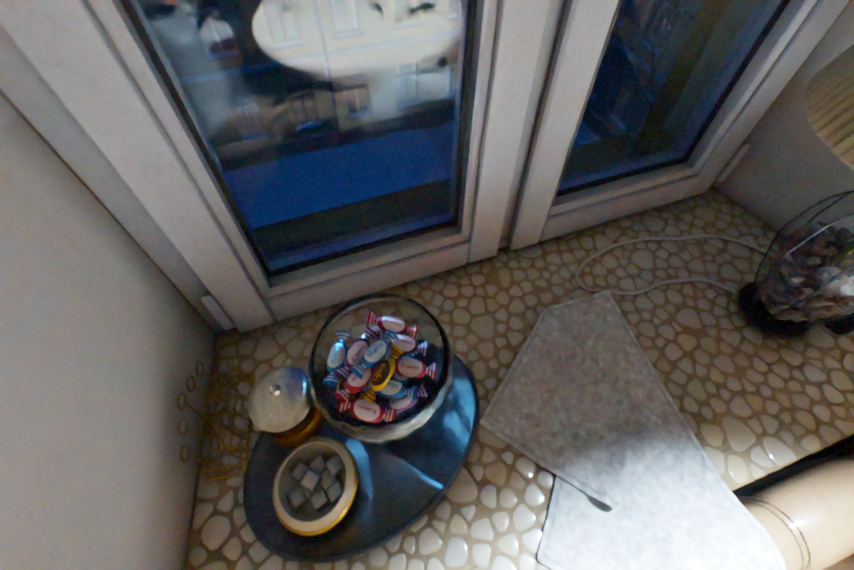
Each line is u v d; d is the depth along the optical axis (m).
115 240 0.412
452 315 0.634
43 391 0.306
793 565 0.447
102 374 0.368
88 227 0.377
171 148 0.362
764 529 0.452
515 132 0.491
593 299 0.644
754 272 0.684
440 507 0.483
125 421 0.389
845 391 0.569
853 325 0.572
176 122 0.357
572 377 0.564
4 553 0.263
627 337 0.607
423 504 0.466
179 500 0.459
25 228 0.311
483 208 0.580
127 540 0.371
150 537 0.402
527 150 0.552
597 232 0.732
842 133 0.381
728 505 0.477
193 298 0.540
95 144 0.339
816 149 0.643
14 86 0.307
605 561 0.446
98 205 0.394
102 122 0.327
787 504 0.475
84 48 0.288
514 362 0.584
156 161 0.365
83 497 0.329
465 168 0.534
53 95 0.319
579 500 0.484
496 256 0.699
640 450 0.485
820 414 0.549
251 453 0.496
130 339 0.413
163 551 0.419
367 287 0.626
